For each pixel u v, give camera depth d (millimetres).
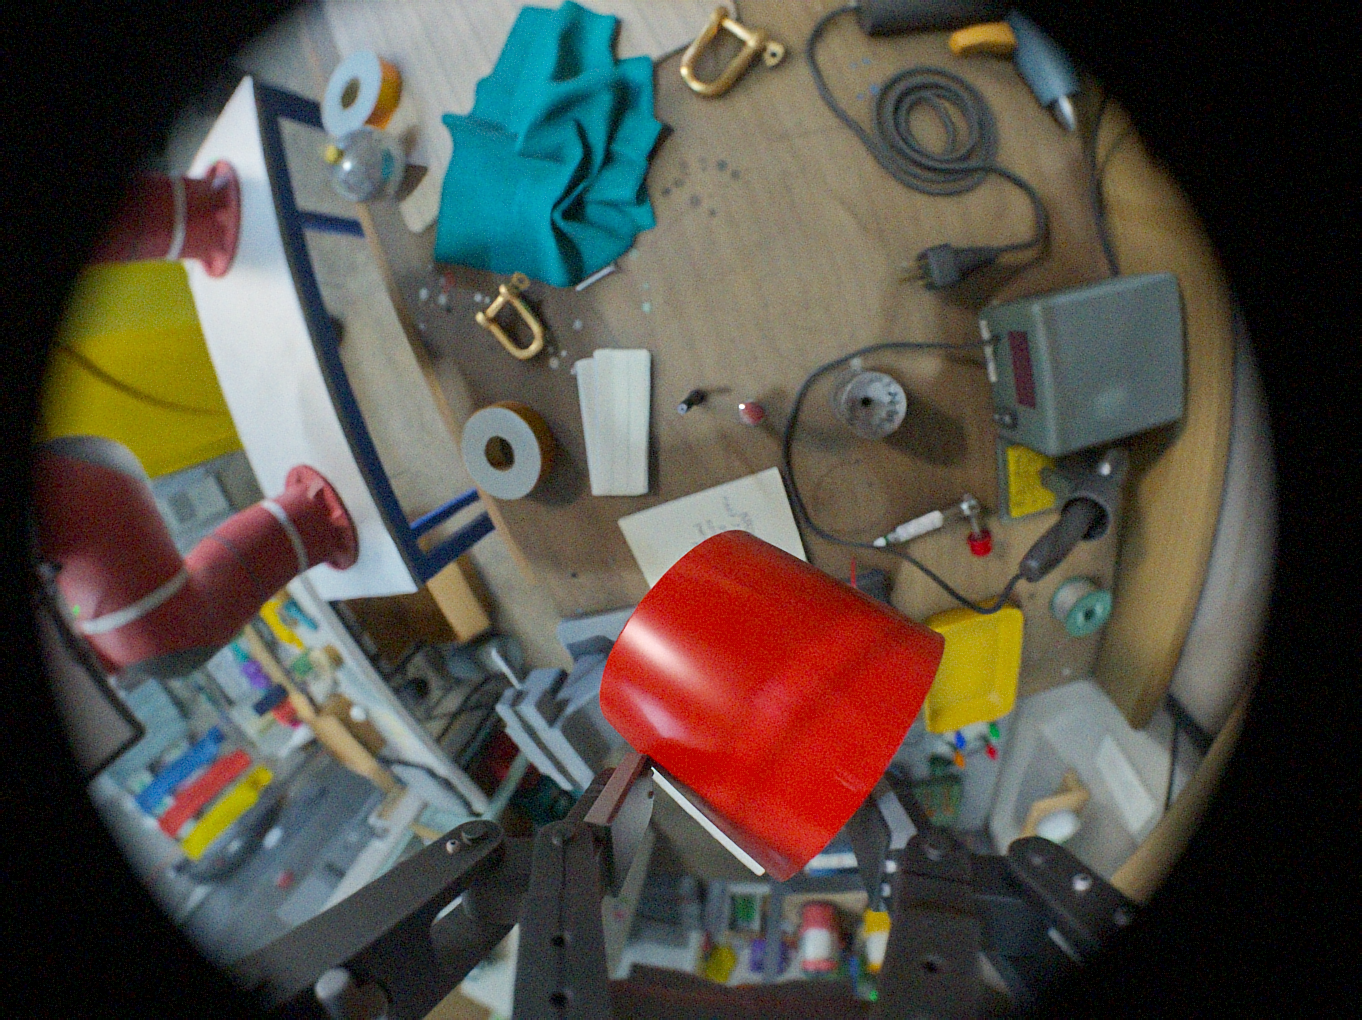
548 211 233
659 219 253
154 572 251
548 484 372
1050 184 164
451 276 306
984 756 610
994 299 214
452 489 1586
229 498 2279
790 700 82
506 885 59
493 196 266
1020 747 570
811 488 311
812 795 71
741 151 218
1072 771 381
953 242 207
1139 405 153
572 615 436
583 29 187
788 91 190
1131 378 150
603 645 424
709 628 99
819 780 71
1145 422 155
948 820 687
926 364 248
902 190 202
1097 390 161
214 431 1064
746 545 121
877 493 298
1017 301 184
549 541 400
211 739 919
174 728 811
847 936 905
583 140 220
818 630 91
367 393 1497
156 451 860
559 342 311
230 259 396
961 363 240
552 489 373
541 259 282
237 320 451
